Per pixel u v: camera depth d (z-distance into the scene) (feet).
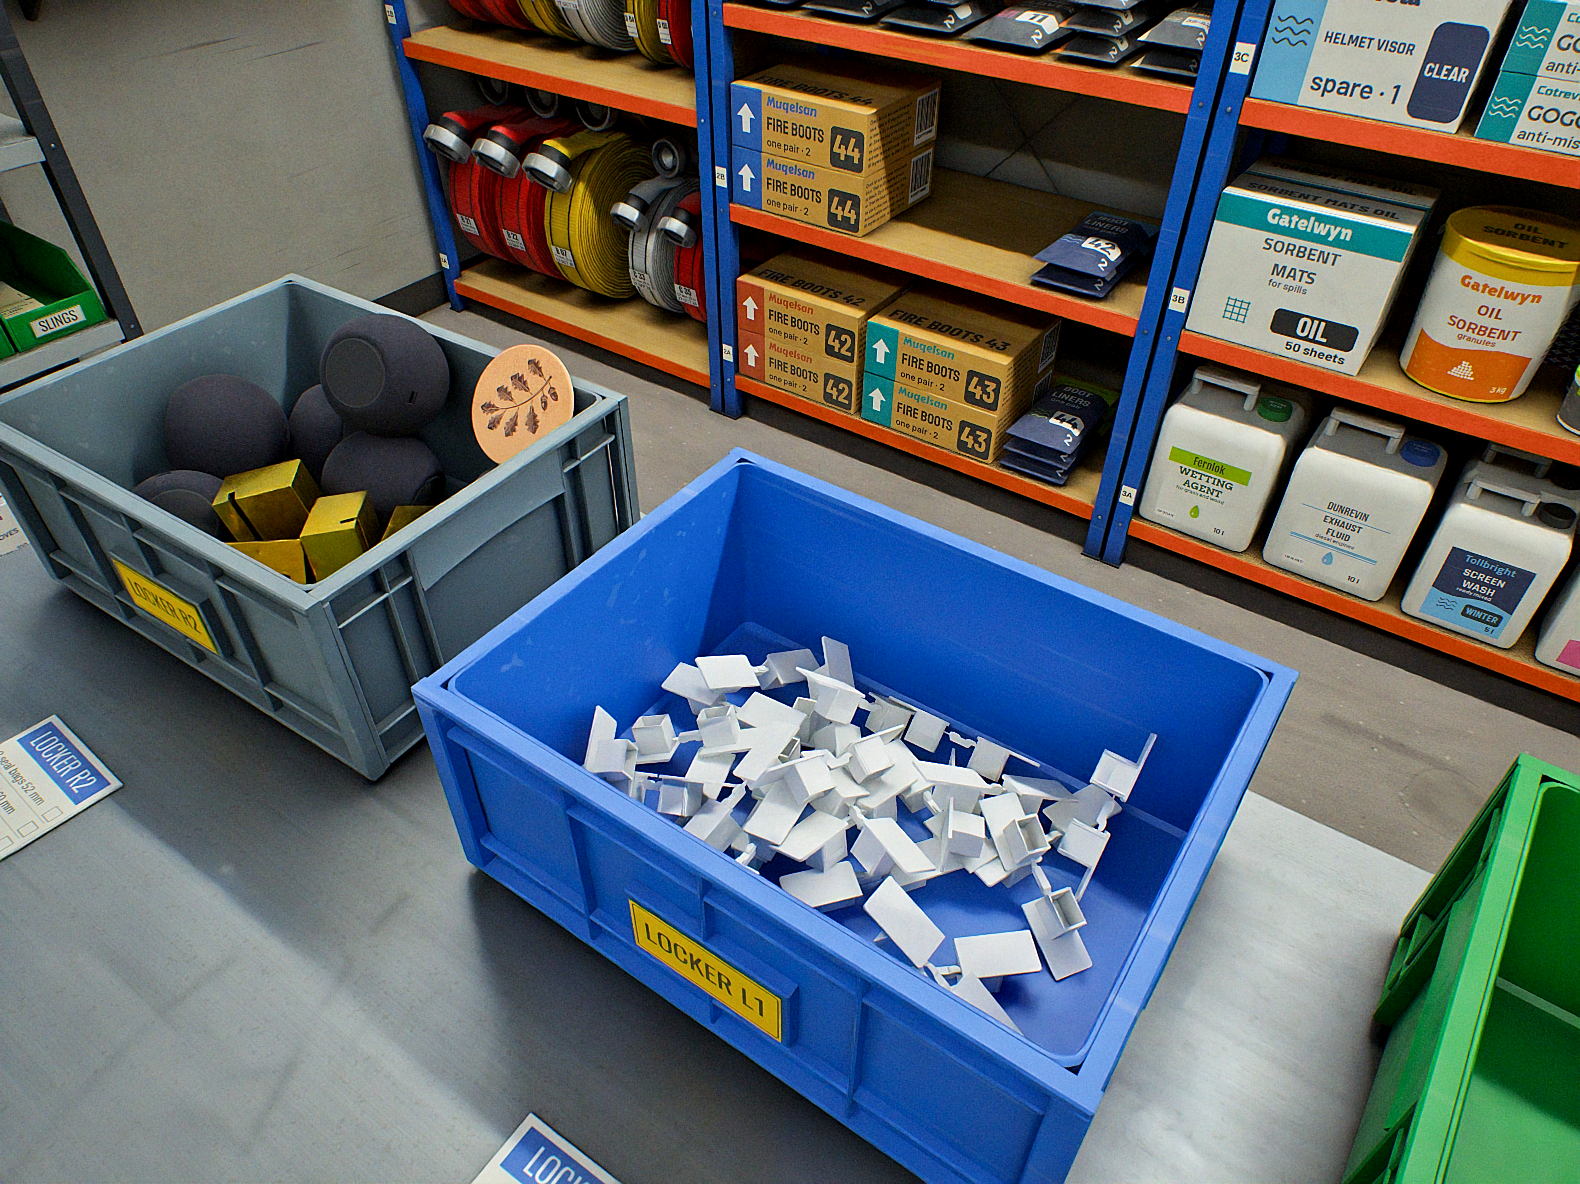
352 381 2.748
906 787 2.252
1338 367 5.964
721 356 8.698
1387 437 6.464
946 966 1.999
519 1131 1.855
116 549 2.546
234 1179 1.797
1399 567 6.893
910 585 2.372
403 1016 2.019
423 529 2.258
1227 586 7.387
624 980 2.080
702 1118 1.883
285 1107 1.888
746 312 8.297
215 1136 1.850
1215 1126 1.884
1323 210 5.624
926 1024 1.538
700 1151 1.841
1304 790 6.031
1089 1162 1.835
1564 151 4.871
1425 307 5.737
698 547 2.453
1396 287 5.959
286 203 8.795
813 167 7.230
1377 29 5.026
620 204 8.582
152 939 2.134
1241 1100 1.919
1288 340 6.040
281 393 3.274
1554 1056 1.942
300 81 8.505
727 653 2.715
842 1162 1.830
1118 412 6.860
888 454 8.591
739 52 7.921
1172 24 5.642
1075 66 5.882
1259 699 1.910
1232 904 2.228
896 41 6.375
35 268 6.882
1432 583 6.323
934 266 7.064
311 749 2.515
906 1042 1.613
